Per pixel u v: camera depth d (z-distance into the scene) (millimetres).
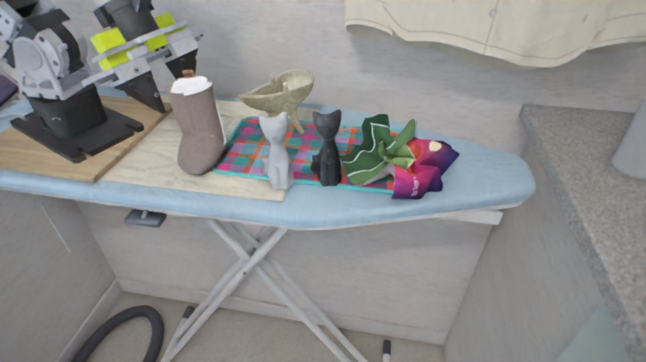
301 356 1247
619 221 475
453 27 557
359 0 548
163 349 1265
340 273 1151
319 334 948
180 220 1133
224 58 781
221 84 821
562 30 535
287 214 516
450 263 1036
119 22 491
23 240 1008
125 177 575
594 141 618
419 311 1197
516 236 768
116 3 479
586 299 507
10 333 1001
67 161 590
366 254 1076
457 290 1100
